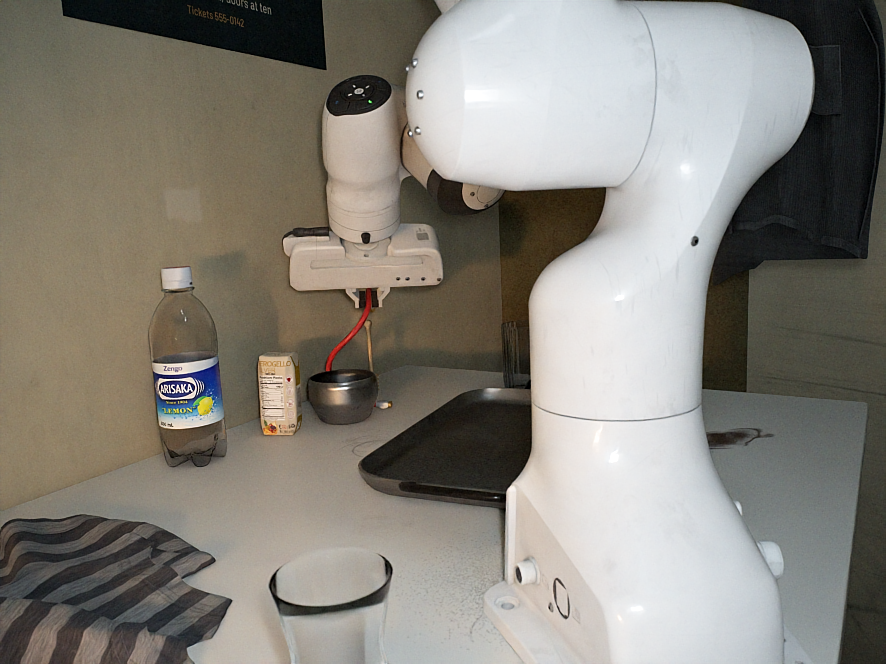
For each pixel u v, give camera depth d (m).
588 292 0.433
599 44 0.400
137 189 0.850
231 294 0.979
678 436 0.445
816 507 0.642
